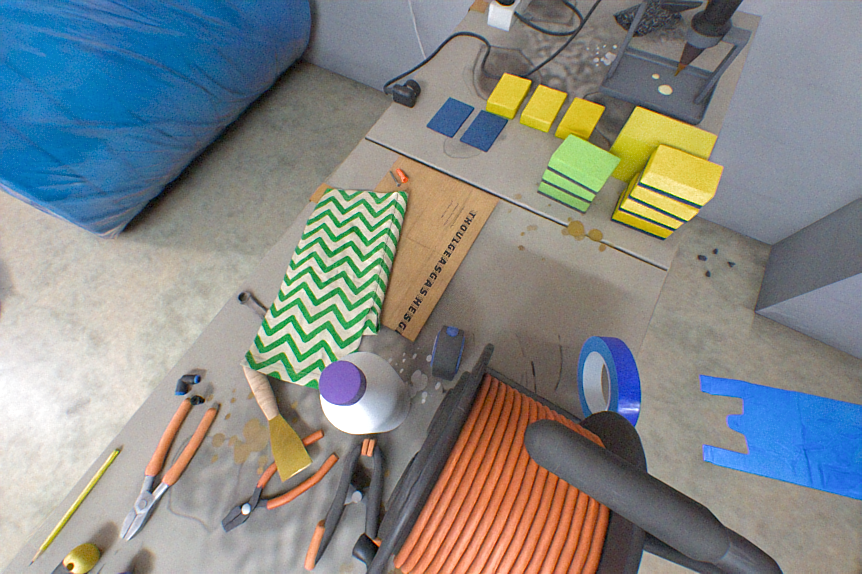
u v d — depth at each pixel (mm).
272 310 557
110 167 1104
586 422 373
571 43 780
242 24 1246
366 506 439
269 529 451
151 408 515
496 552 238
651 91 710
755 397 1143
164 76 1111
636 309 541
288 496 454
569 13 820
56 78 925
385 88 720
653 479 176
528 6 836
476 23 820
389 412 339
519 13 815
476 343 531
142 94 1084
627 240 587
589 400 469
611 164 538
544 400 480
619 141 573
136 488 476
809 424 1105
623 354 405
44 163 963
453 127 692
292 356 529
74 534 458
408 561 264
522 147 673
